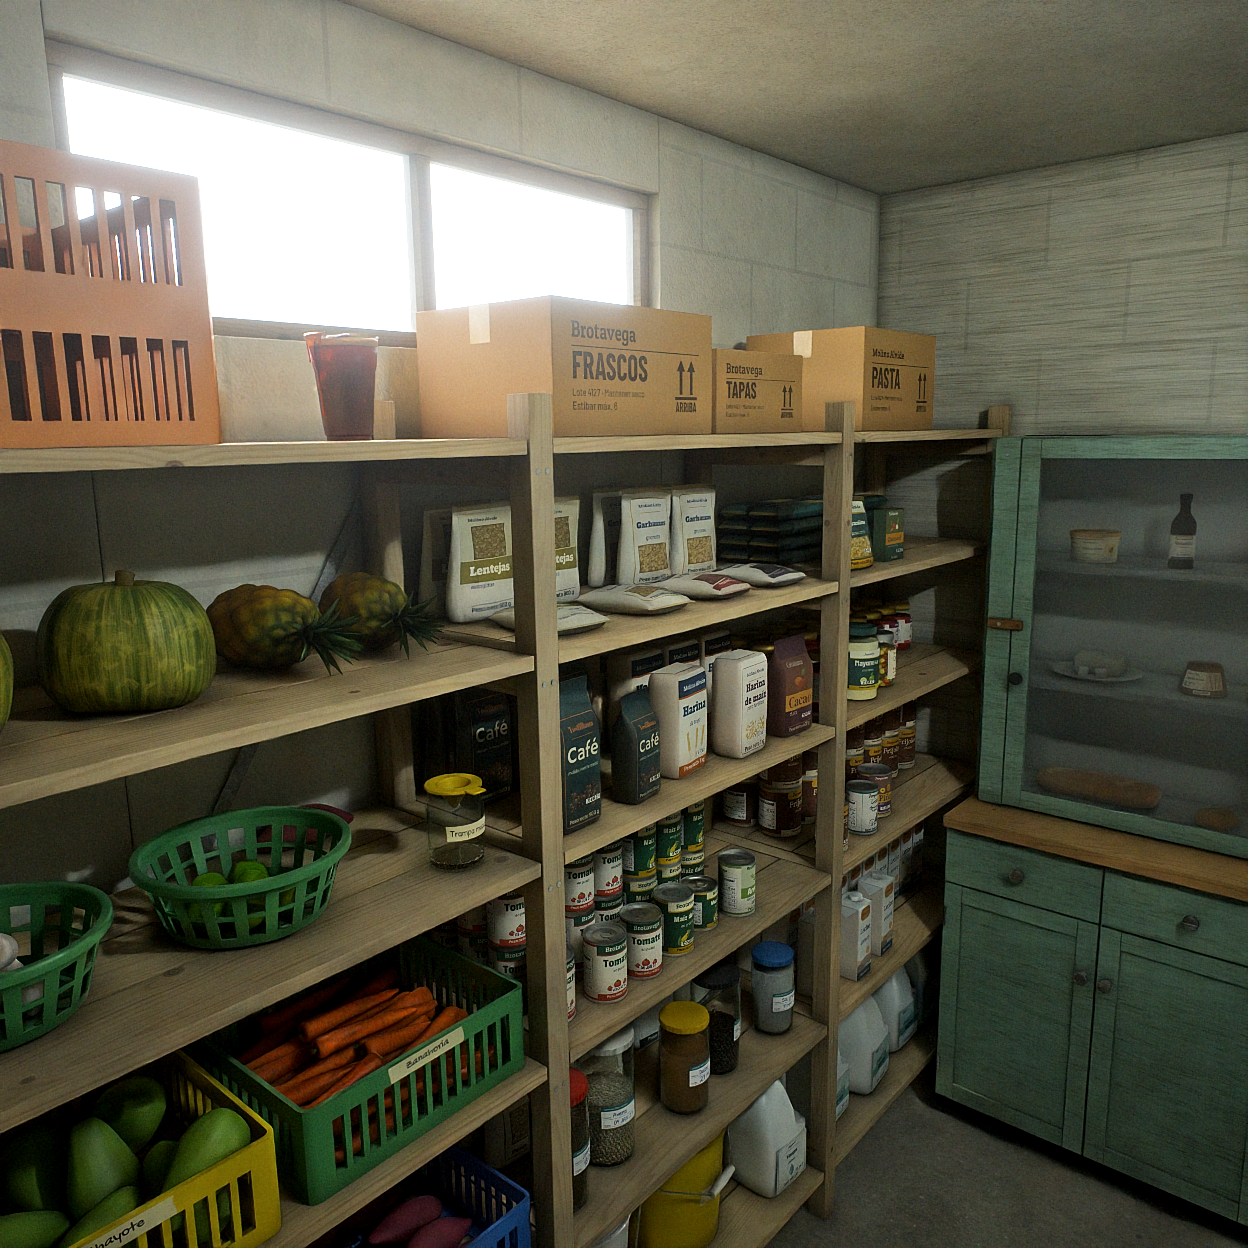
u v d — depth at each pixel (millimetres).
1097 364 2529
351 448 1149
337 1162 1309
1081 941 2335
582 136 1926
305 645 1278
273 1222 1209
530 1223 1586
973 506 2788
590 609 1769
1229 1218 2211
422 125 1649
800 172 2510
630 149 2032
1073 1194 2399
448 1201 1723
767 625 2543
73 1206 1177
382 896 1368
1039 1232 2288
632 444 1521
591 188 2002
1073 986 2363
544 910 1481
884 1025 2623
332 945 1238
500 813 1660
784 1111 2218
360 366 1260
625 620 1663
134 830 1412
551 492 1398
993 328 2682
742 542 2321
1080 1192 2405
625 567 1949
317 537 1583
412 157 1689
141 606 1110
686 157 2168
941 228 2733
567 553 1810
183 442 1004
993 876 2452
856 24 1627
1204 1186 2242
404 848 1525
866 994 2376
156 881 1192
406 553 1717
